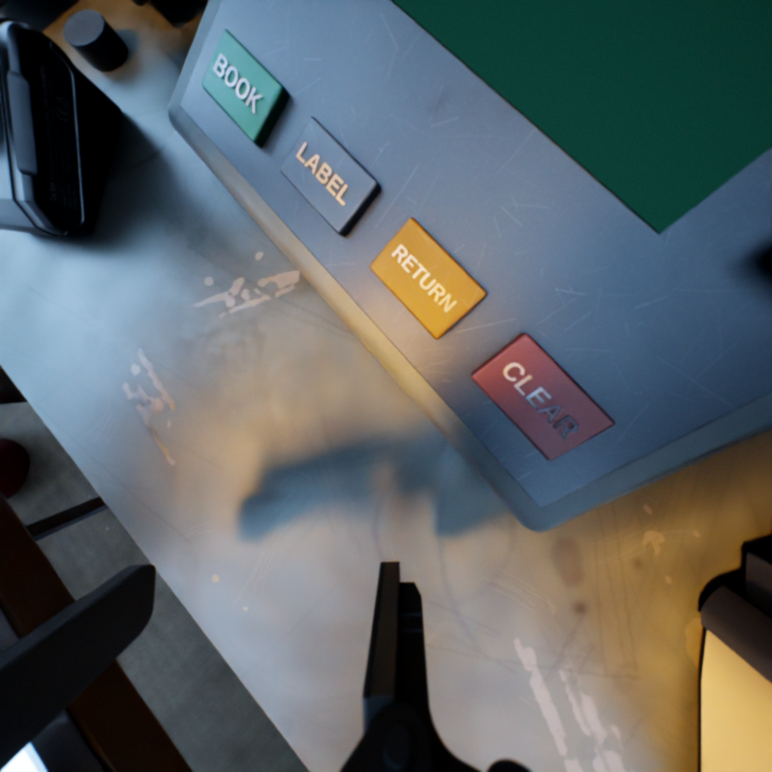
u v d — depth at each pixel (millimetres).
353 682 105
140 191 137
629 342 65
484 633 105
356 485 114
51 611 168
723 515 106
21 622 158
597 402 69
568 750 99
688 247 59
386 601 67
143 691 917
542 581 106
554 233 67
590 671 102
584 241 65
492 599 106
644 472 69
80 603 70
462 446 85
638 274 63
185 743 891
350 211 81
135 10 152
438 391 84
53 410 124
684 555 105
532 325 72
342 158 79
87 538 990
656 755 97
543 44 62
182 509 116
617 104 59
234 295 127
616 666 101
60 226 123
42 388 126
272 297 126
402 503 112
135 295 130
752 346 58
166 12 151
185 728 897
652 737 98
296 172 85
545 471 76
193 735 893
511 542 108
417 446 115
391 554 110
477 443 83
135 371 125
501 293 73
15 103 106
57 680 62
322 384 120
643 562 105
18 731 56
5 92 105
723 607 95
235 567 112
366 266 86
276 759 873
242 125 89
